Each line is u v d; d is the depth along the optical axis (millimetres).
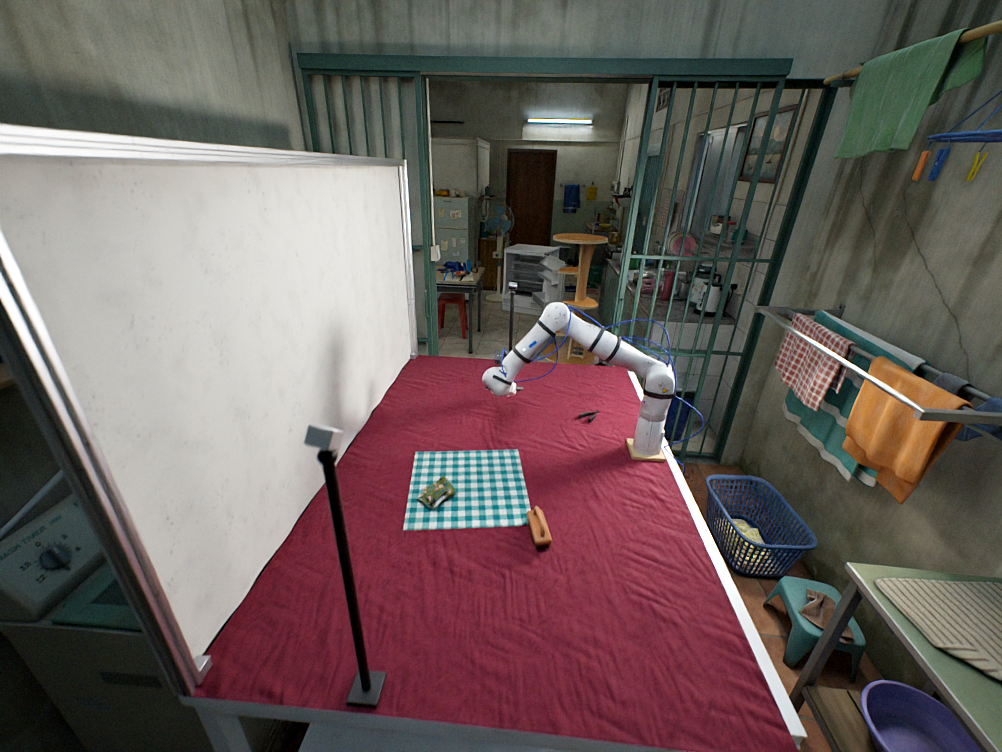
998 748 893
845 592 1319
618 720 822
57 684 1080
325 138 2250
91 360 641
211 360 879
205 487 880
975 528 1393
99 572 1100
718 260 2302
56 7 1108
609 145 7985
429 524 1250
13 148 507
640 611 1024
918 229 1659
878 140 1444
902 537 1644
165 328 762
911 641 1085
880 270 1821
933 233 1597
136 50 1319
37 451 1116
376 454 1546
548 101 7773
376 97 2151
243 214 946
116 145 632
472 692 857
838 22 1890
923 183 1653
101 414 660
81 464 604
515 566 1127
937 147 1608
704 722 825
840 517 1957
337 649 926
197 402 845
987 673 1014
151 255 727
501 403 1908
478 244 6568
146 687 1056
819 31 1907
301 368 1221
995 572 1332
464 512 1297
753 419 2731
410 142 2223
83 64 1175
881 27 1887
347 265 1479
